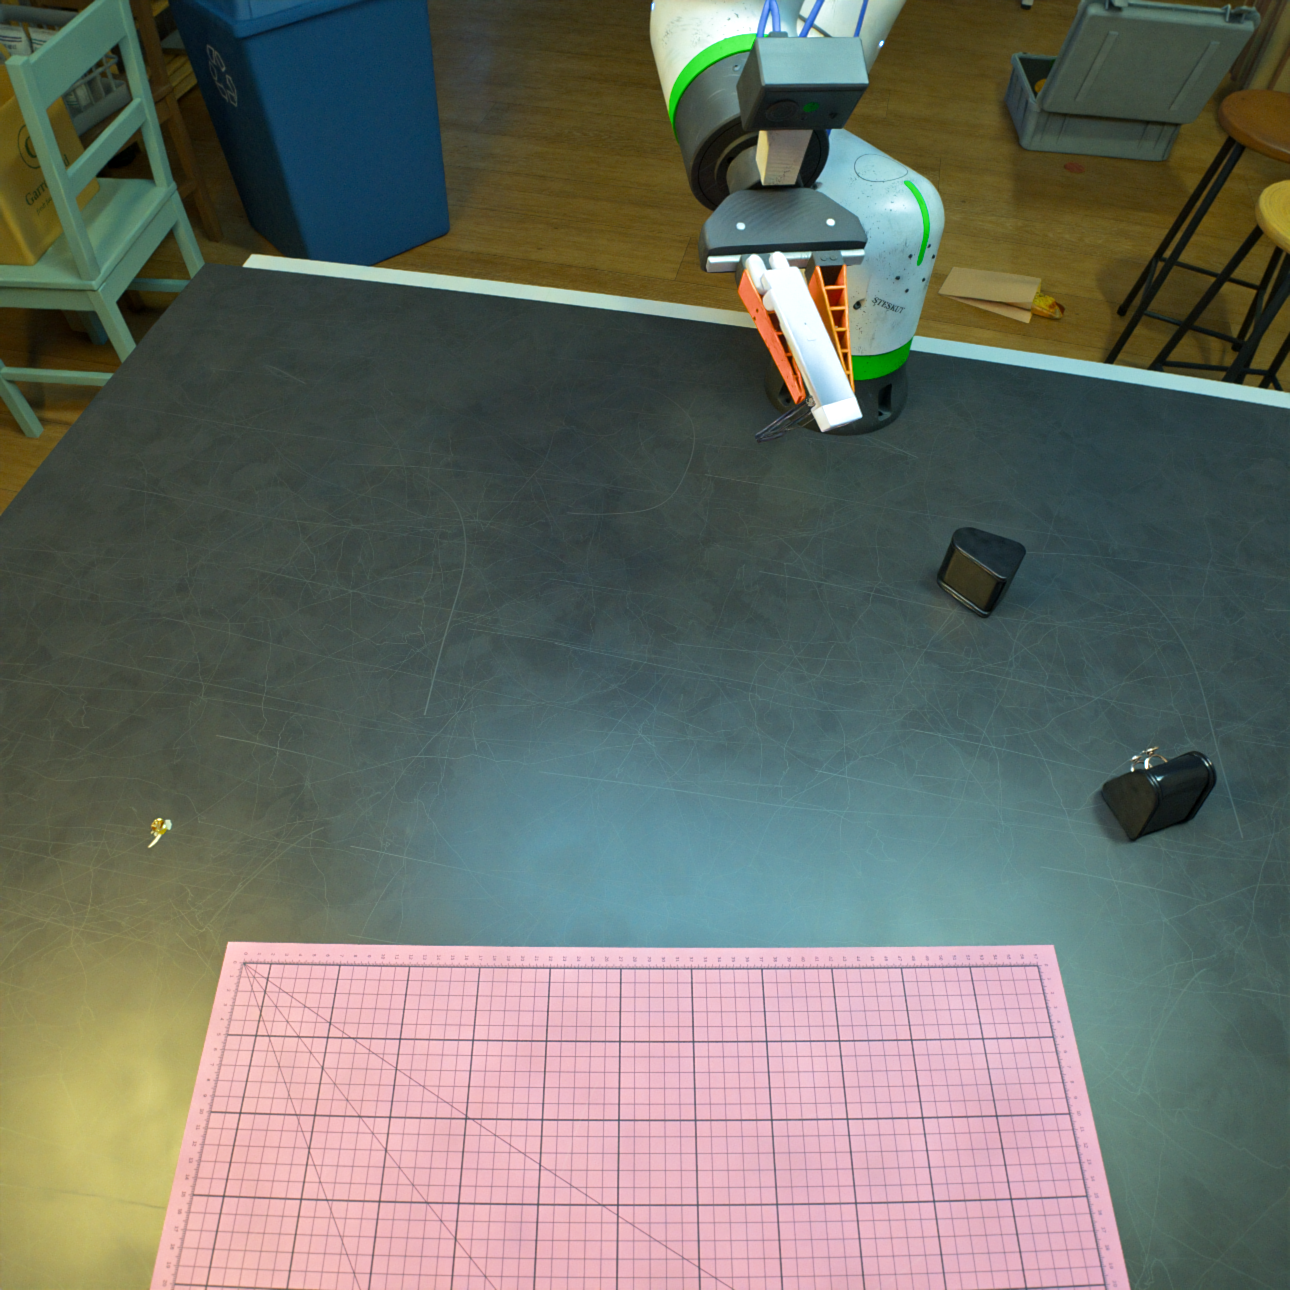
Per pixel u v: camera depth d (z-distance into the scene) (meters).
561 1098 0.621
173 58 3.331
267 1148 0.599
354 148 2.355
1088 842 0.734
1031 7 3.835
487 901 0.702
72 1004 0.652
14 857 0.715
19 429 2.239
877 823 0.743
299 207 2.363
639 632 0.849
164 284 2.263
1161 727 0.796
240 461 0.972
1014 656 0.838
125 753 0.770
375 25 2.181
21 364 2.384
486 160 2.989
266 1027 0.644
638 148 3.042
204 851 0.722
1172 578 0.893
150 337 1.093
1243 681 0.824
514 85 3.308
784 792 0.758
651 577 0.886
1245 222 2.860
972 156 3.052
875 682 0.820
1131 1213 0.583
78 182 1.731
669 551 0.905
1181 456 0.993
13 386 2.116
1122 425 1.020
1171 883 0.714
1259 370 2.110
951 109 3.249
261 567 0.888
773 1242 0.572
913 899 0.706
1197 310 1.979
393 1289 0.555
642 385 1.046
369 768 0.766
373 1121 0.610
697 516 0.932
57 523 0.920
